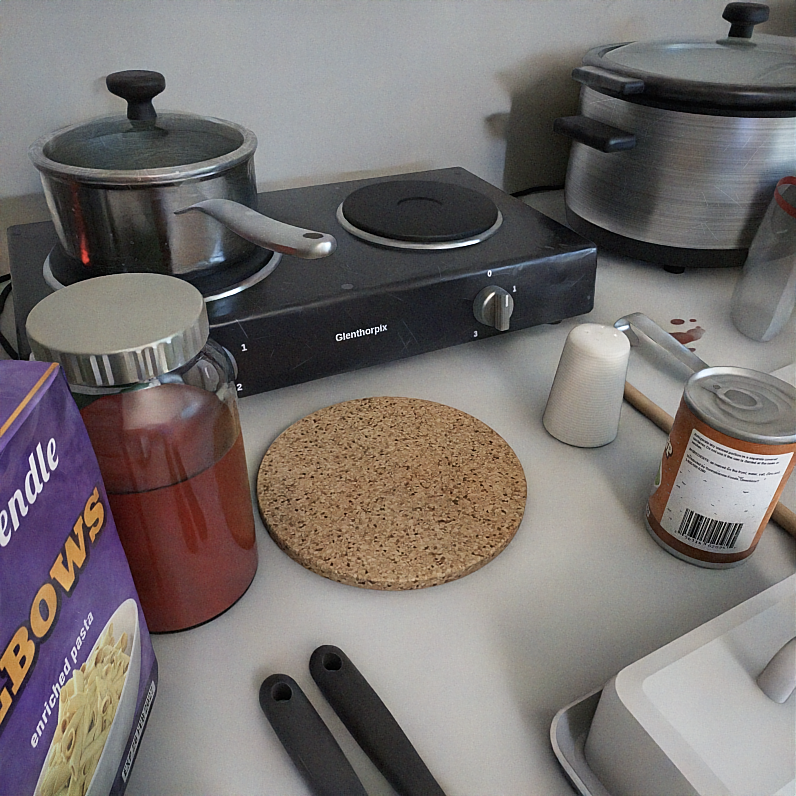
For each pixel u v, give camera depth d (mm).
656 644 372
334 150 808
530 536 434
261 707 330
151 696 334
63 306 303
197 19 674
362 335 553
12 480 206
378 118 811
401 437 495
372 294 543
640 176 702
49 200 503
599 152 733
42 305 304
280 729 315
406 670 356
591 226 776
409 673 355
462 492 450
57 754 240
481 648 368
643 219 720
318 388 559
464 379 575
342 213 658
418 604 390
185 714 334
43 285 531
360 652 364
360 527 423
